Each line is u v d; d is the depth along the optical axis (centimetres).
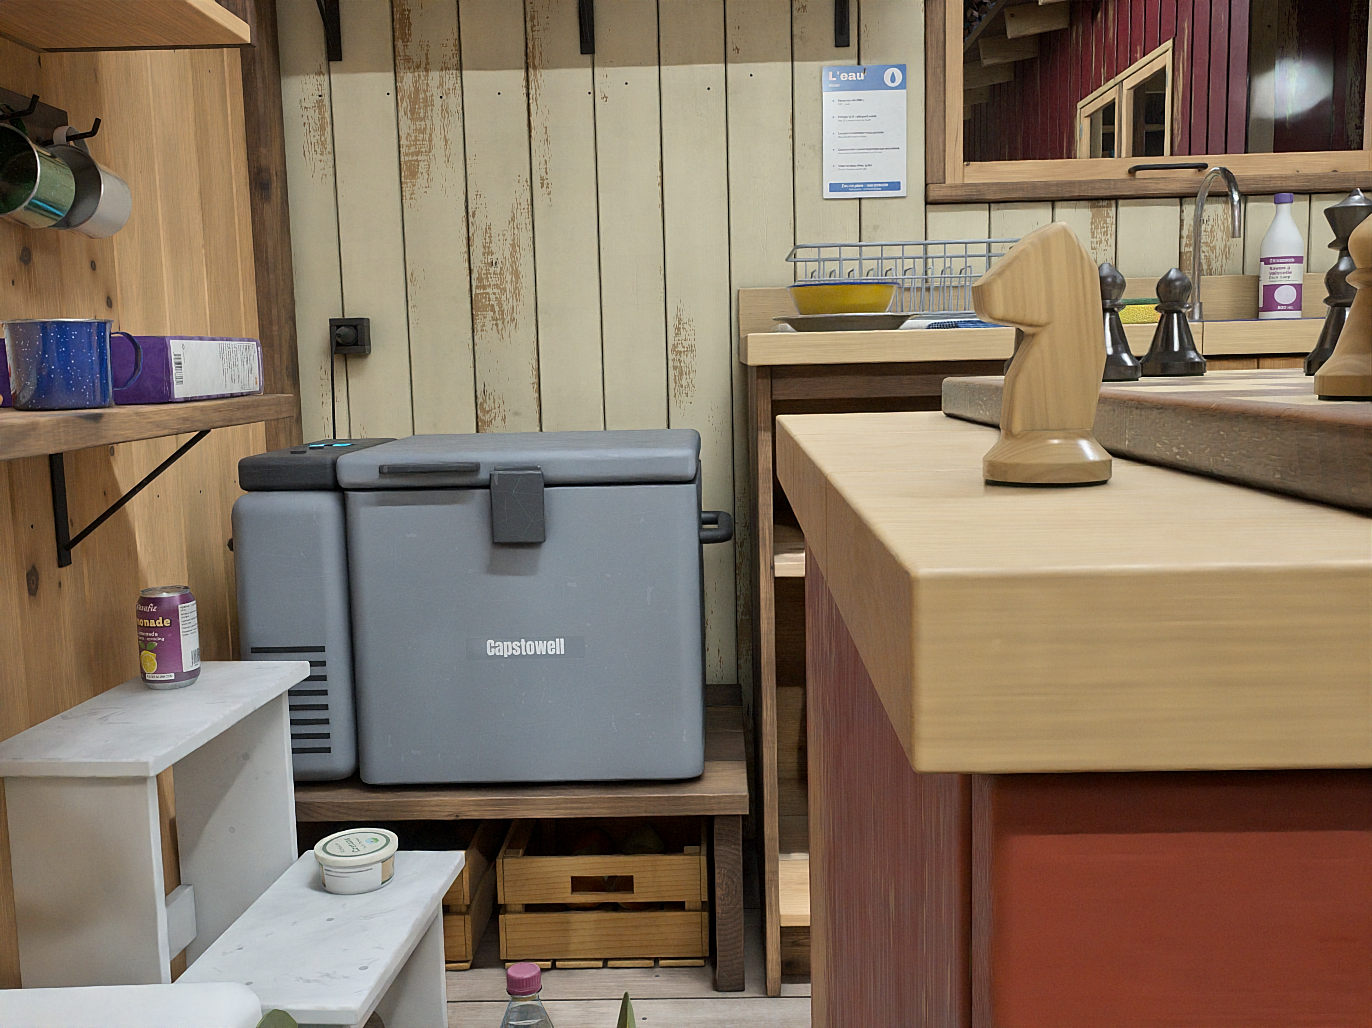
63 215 134.0
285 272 220.2
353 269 223.7
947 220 220.7
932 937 23.5
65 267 152.3
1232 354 165.9
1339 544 18.0
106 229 144.9
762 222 221.3
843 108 218.5
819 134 219.5
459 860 164.0
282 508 172.4
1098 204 220.0
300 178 222.1
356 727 178.3
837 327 166.5
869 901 34.1
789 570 170.7
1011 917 18.5
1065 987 18.6
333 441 203.2
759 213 221.2
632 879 194.8
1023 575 16.8
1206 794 18.3
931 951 23.7
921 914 24.8
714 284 222.8
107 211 142.2
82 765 126.4
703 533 182.1
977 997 19.8
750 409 202.1
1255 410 24.7
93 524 149.1
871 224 221.1
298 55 219.6
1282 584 16.7
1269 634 16.8
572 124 220.1
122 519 165.2
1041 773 18.5
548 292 223.5
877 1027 32.8
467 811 174.6
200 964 137.0
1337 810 18.3
